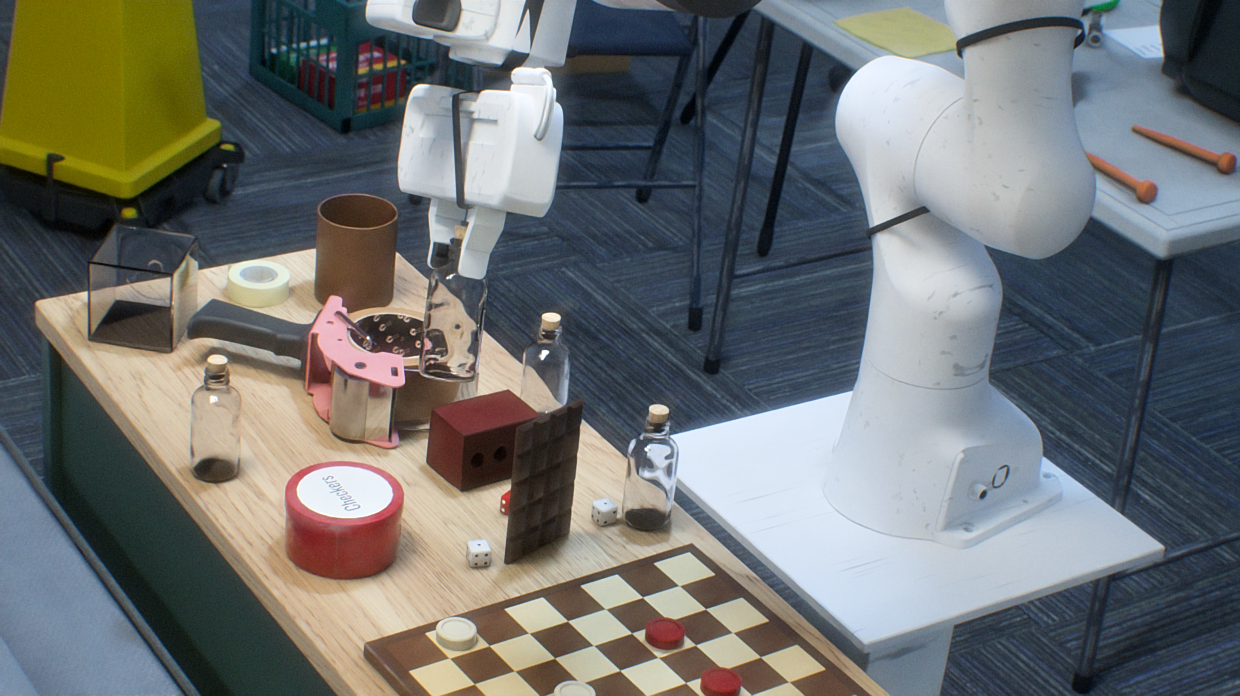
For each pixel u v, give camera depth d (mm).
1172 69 3219
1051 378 4097
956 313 2013
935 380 2041
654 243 4398
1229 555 3655
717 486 2142
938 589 2032
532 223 4421
